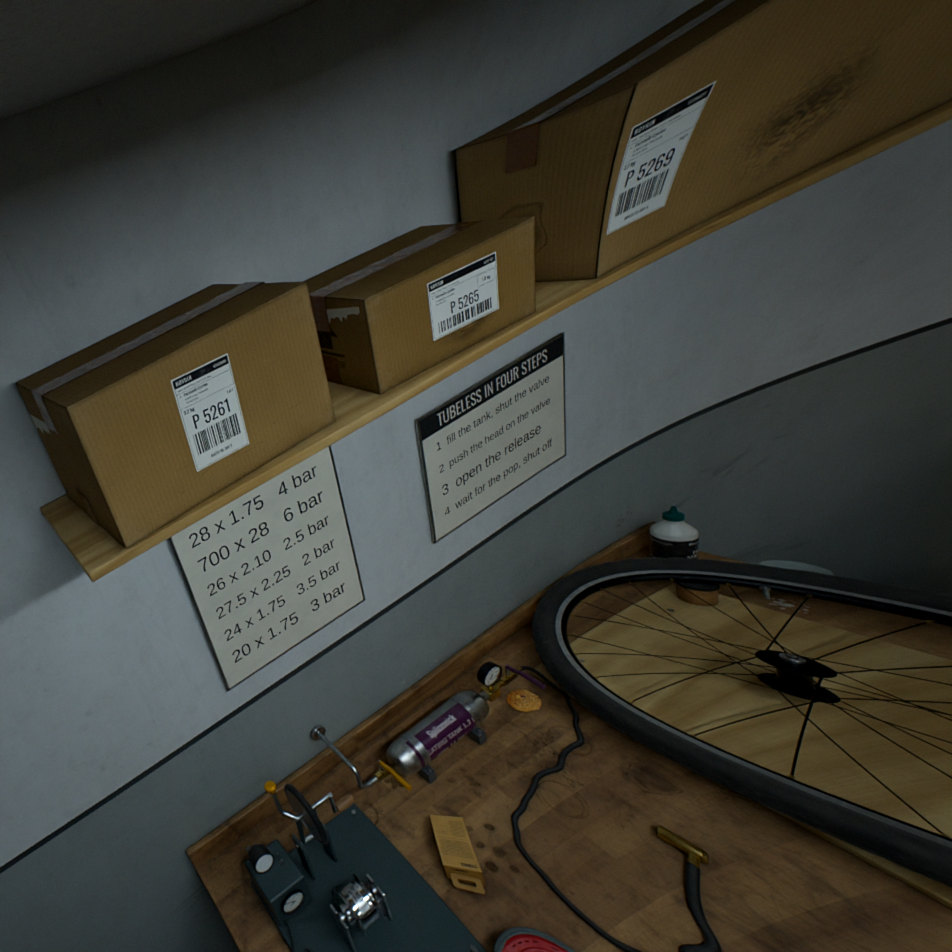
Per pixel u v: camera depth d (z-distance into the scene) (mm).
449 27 1137
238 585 1330
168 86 967
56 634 1191
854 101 1138
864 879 1332
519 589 1787
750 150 1110
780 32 1038
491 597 1741
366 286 981
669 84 1001
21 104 824
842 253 1736
